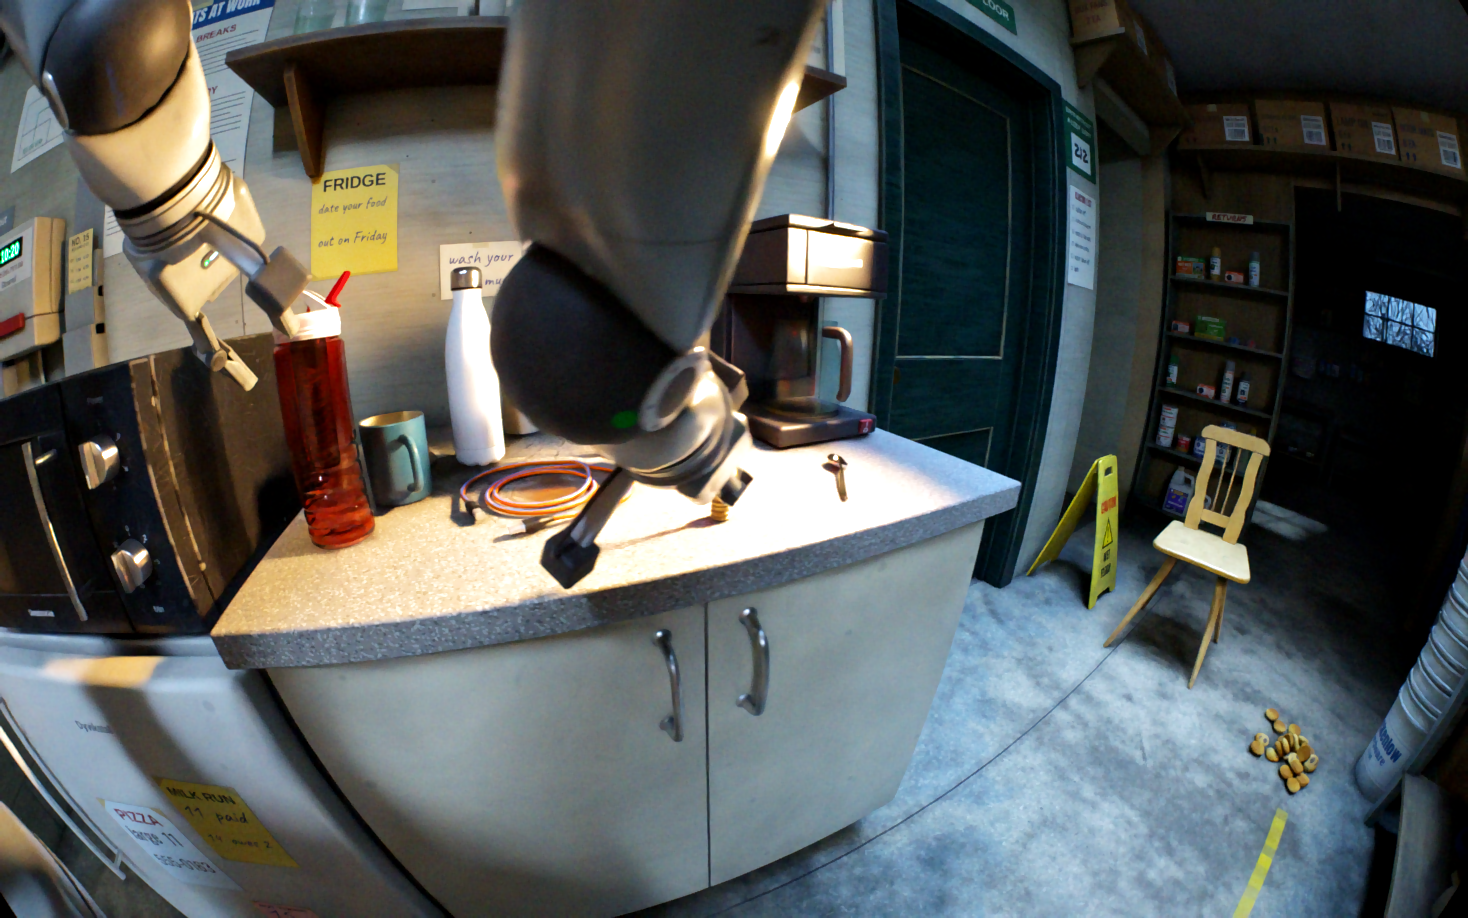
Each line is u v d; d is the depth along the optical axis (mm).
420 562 365
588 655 411
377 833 353
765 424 716
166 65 61
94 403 172
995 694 1267
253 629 238
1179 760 828
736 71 74
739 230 113
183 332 522
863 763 697
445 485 536
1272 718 782
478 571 362
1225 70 1207
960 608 668
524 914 486
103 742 151
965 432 1622
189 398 278
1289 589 1398
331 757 316
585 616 354
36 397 127
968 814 876
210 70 382
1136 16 1097
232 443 357
